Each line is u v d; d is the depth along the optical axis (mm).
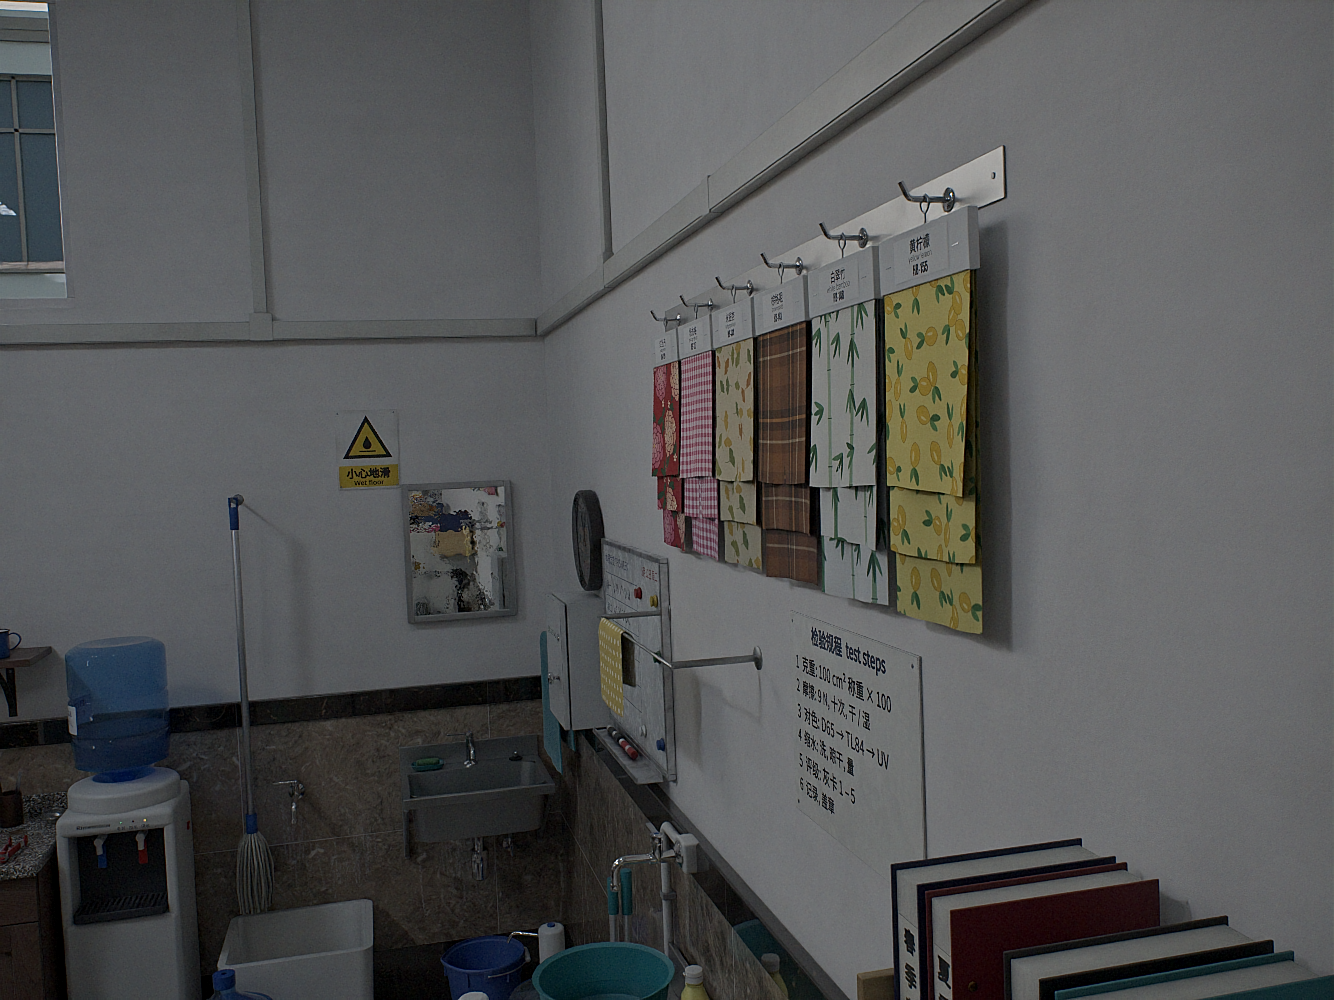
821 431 1478
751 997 1958
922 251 1193
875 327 1321
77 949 3249
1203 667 874
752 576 1901
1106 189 957
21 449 3545
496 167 3867
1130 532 949
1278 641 800
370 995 3455
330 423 3767
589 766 3378
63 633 3594
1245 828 840
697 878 2222
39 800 3554
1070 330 1015
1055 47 1015
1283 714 799
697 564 2218
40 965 3127
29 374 3543
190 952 3458
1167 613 910
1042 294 1054
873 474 1334
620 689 2209
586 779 3440
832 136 1485
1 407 3527
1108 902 894
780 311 1605
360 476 3794
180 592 3673
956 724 1253
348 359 3773
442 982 3901
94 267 3576
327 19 3717
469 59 3831
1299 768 787
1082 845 1037
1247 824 837
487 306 3877
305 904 3786
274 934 3730
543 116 3701
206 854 3704
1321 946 776
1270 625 806
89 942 3256
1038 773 1101
